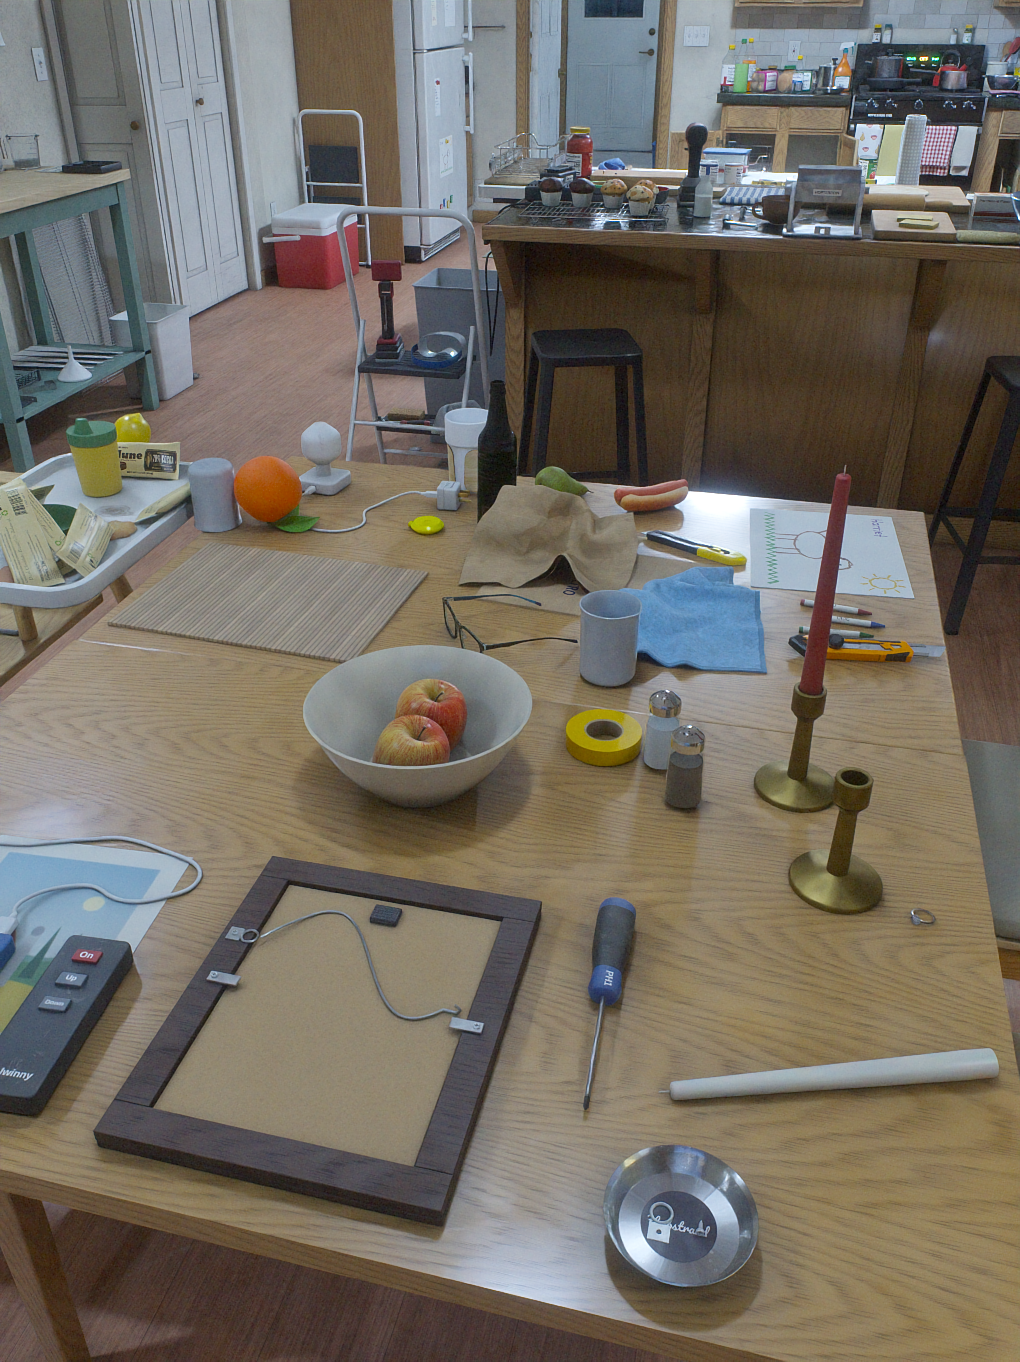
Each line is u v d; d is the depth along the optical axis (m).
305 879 1.028
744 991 0.935
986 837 1.564
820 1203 0.772
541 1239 0.750
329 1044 0.873
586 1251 0.743
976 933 0.992
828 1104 0.841
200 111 5.748
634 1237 0.741
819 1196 0.777
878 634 1.451
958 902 1.026
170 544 3.514
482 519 1.634
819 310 3.259
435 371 3.465
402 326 5.778
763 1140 0.814
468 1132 0.805
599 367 3.497
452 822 1.126
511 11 7.619
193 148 5.726
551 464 3.693
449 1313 1.470
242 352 5.373
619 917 0.968
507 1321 1.461
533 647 1.425
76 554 1.552
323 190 6.947
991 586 3.249
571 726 1.238
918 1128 0.823
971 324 3.180
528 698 1.154
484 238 3.122
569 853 1.086
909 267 3.147
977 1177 0.789
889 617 1.490
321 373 5.075
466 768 1.073
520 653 1.412
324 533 1.726
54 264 4.719
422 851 1.089
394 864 1.073
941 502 3.188
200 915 1.014
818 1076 0.843
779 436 3.467
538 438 3.047
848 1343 0.692
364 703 1.226
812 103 6.894
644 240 3.023
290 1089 0.837
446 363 3.475
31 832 1.115
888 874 1.058
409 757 1.099
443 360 3.557
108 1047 0.888
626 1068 0.869
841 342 3.288
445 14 6.737
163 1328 1.455
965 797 1.159
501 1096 0.847
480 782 1.183
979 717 2.667
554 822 1.126
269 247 6.594
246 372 5.092
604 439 3.607
